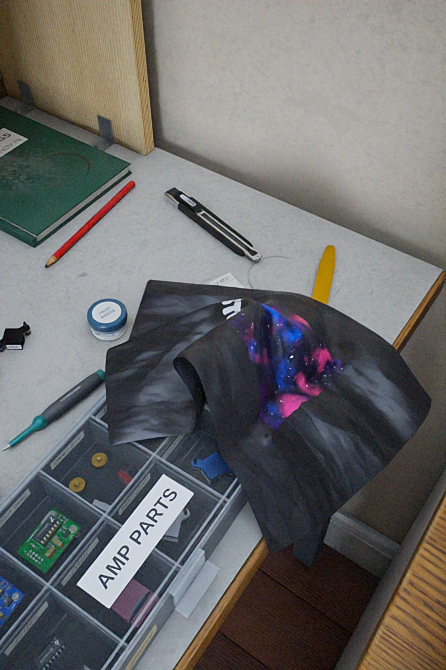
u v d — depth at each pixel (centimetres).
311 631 109.7
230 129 68.8
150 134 71.9
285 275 60.6
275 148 66.8
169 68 68.4
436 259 63.8
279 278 60.4
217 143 71.3
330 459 46.3
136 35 62.8
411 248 64.8
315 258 62.1
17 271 60.9
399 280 60.2
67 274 60.7
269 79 61.7
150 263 61.6
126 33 62.5
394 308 57.9
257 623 110.5
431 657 24.7
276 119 64.3
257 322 45.5
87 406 51.1
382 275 60.6
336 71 57.0
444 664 24.6
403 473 91.9
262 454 43.1
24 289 59.4
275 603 112.6
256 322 45.4
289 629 109.9
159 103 72.6
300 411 46.9
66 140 72.6
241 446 42.9
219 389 41.2
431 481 89.1
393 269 61.1
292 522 43.6
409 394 51.4
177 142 75.0
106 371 47.9
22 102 80.1
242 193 68.6
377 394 51.4
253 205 67.3
